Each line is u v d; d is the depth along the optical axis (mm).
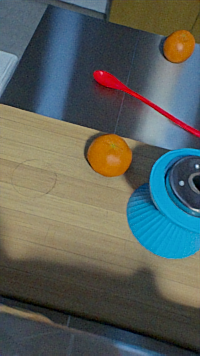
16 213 367
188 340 323
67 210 378
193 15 1852
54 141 430
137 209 370
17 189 383
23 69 553
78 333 221
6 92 520
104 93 551
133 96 558
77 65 579
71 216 374
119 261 354
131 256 359
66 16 648
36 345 214
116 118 525
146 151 443
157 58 621
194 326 331
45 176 398
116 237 368
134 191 402
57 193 388
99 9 2119
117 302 331
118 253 359
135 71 593
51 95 531
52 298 325
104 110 530
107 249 359
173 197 293
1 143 416
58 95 533
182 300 342
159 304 337
